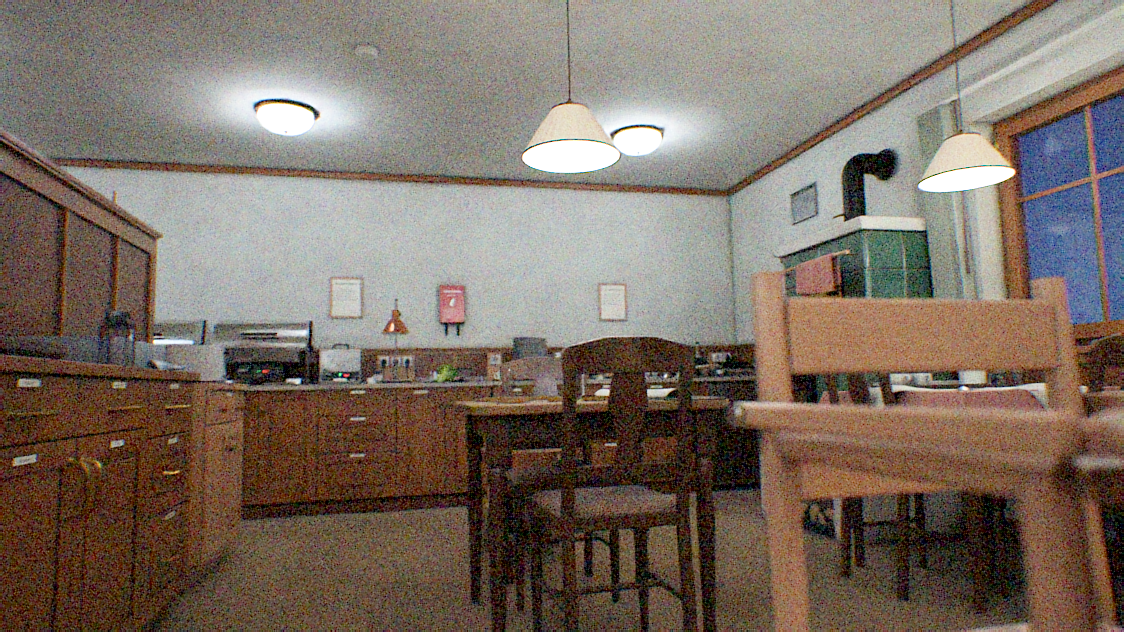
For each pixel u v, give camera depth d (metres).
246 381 5.145
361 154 5.079
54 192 2.554
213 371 3.438
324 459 4.612
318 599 2.728
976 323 0.736
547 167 2.699
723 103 4.305
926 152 3.710
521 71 3.810
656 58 3.694
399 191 5.582
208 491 2.962
